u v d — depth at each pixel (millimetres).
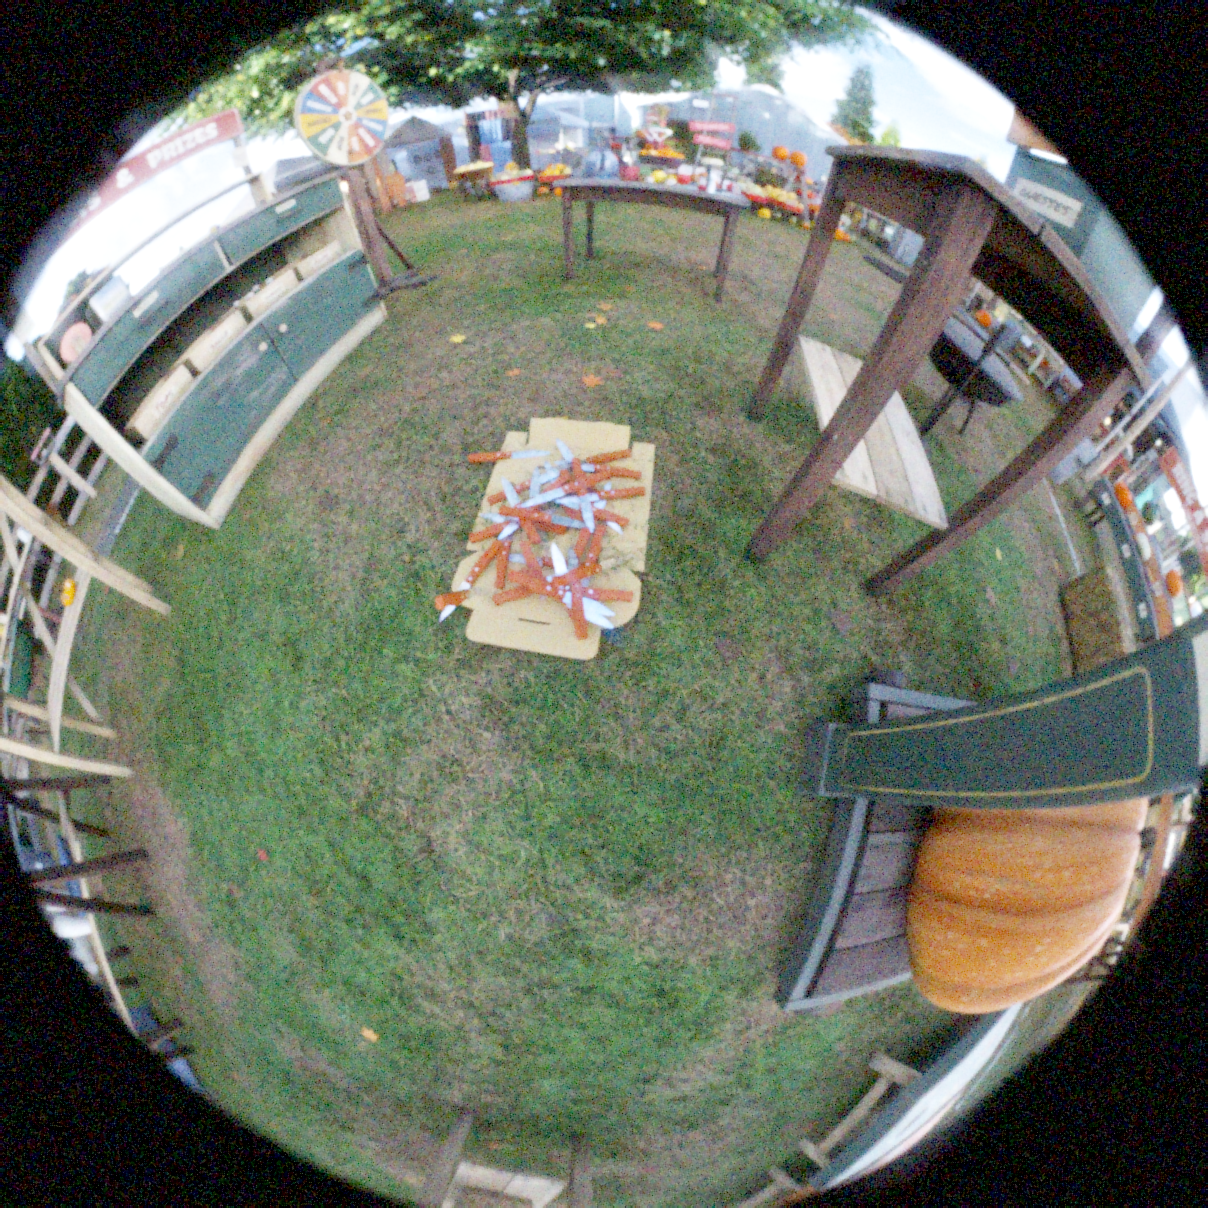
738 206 852
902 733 348
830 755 502
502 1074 291
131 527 900
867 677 650
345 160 597
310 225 731
